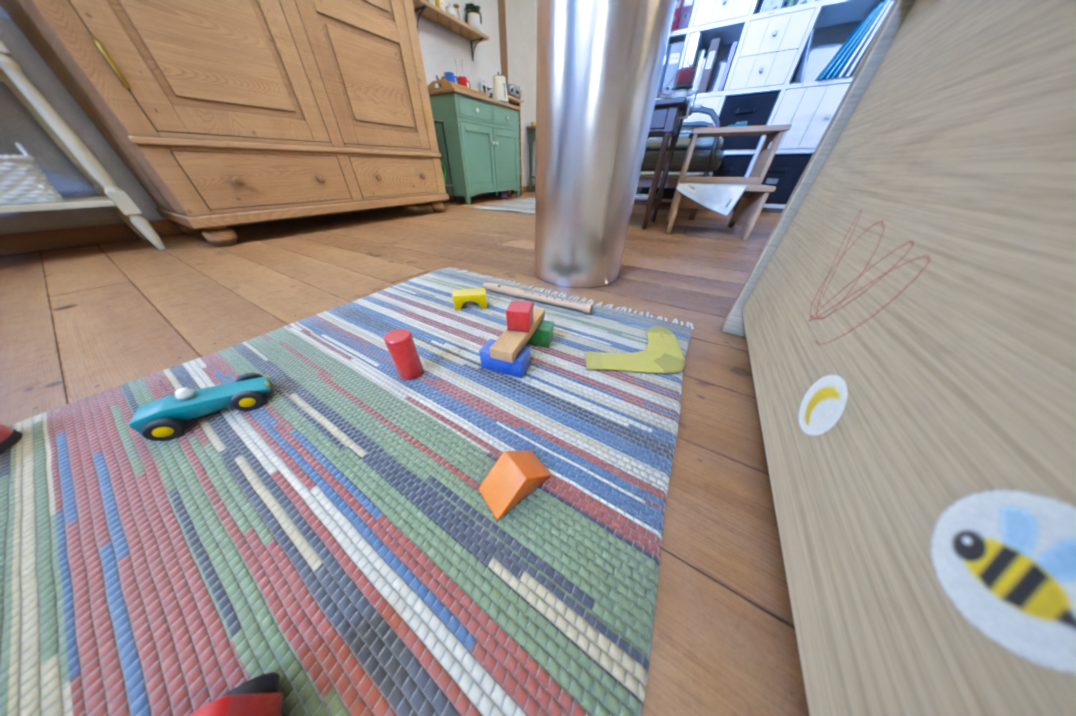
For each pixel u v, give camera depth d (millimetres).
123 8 810
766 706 169
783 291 348
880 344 169
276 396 388
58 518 253
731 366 458
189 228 1312
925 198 175
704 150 1621
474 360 461
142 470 293
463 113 2114
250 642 187
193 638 189
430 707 164
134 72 852
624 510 259
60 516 254
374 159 1519
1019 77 142
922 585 107
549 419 353
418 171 1765
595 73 491
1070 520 79
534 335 485
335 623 195
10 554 229
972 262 133
